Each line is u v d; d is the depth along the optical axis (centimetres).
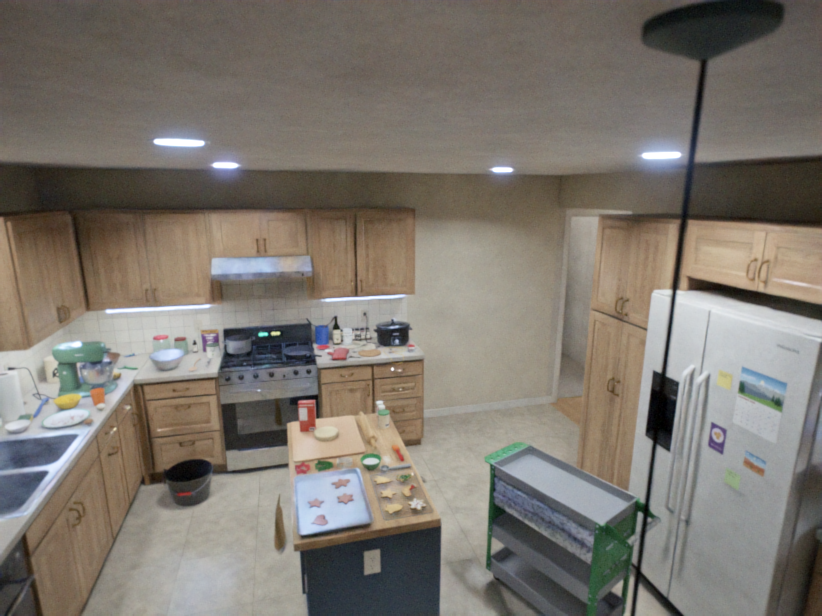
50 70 67.7
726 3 41.7
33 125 126.0
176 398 384.8
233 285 435.9
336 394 418.4
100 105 95.6
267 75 70.1
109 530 310.2
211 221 391.7
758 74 68.3
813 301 212.2
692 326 246.8
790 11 44.5
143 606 281.2
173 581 299.3
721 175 317.7
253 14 45.8
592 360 357.4
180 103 93.1
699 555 251.1
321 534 204.3
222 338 443.8
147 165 331.0
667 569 273.5
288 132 139.0
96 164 320.5
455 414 524.4
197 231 389.1
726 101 88.8
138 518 356.5
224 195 418.2
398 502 222.5
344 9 44.4
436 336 499.4
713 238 254.5
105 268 378.0
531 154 218.5
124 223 374.9
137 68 66.3
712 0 42.0
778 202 282.6
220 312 438.2
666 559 273.8
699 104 48.5
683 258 276.7
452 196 470.6
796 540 211.3
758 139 152.6
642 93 81.9
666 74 68.6
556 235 509.0
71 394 327.1
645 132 135.7
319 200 439.4
